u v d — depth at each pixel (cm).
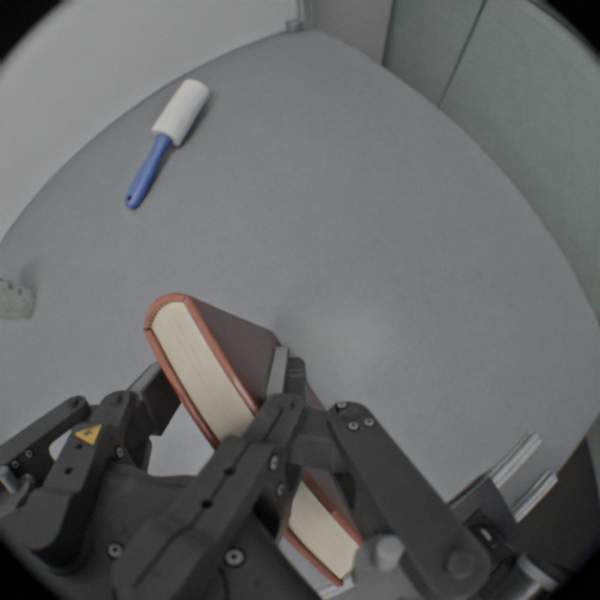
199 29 32.7
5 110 19.7
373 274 32.1
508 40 40.5
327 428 7.1
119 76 31.8
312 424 7.5
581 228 59.0
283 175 34.8
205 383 9.9
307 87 38.0
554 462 26.2
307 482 8.8
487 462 27.4
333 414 7.1
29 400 30.8
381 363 30.3
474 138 80.7
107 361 31.5
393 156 34.9
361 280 32.0
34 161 32.0
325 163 34.9
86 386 31.0
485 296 31.1
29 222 36.7
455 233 32.6
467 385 29.4
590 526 73.4
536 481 26.0
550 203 66.7
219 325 11.7
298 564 26.0
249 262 32.9
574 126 42.1
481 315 30.7
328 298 31.8
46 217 36.4
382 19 57.9
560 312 30.1
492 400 28.8
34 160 31.8
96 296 33.1
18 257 35.5
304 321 31.5
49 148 32.8
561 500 82.4
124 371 31.2
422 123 36.0
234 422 9.6
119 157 37.3
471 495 24.5
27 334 32.7
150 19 25.4
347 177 34.4
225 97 38.3
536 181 67.4
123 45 26.9
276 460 5.5
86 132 36.7
